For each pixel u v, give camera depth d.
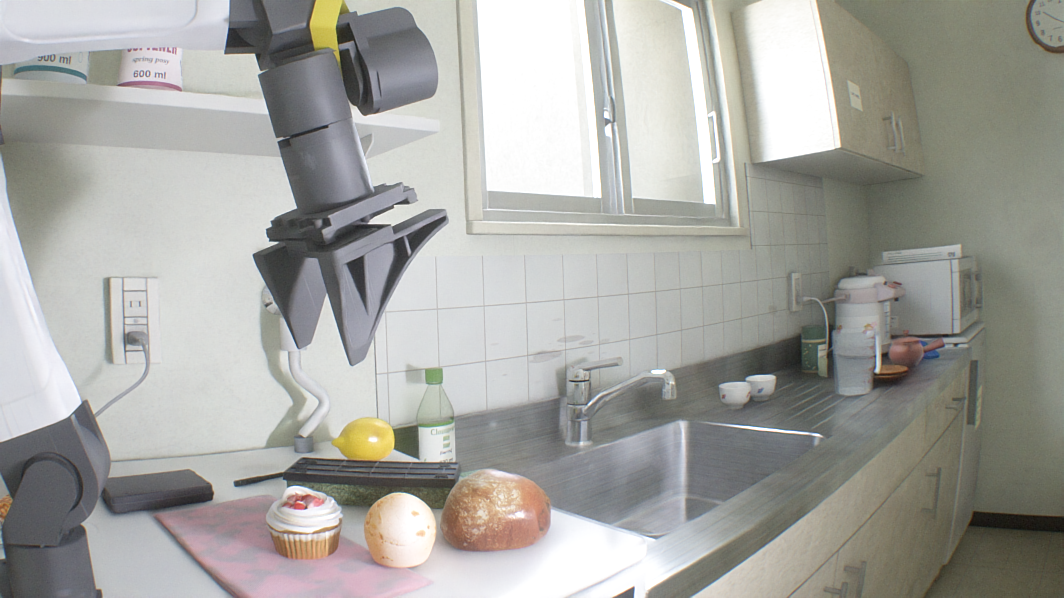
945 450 1.336
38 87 0.580
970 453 1.591
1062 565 1.169
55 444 0.332
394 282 0.437
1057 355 1.529
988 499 1.676
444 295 1.102
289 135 0.460
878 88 1.778
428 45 0.454
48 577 0.317
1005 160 1.766
